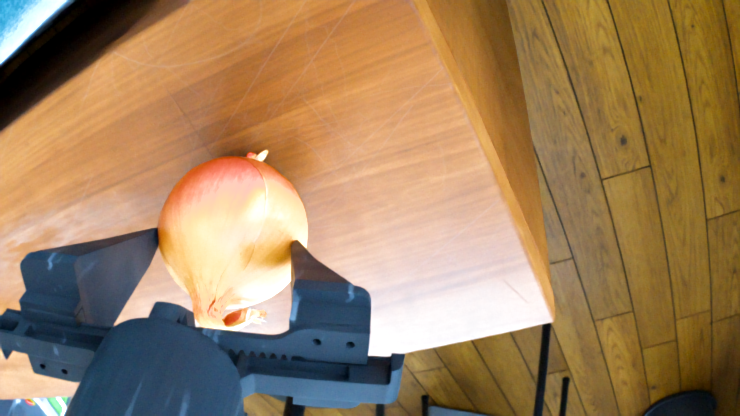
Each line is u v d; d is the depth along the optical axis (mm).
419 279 376
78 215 380
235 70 290
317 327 206
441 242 352
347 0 258
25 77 613
